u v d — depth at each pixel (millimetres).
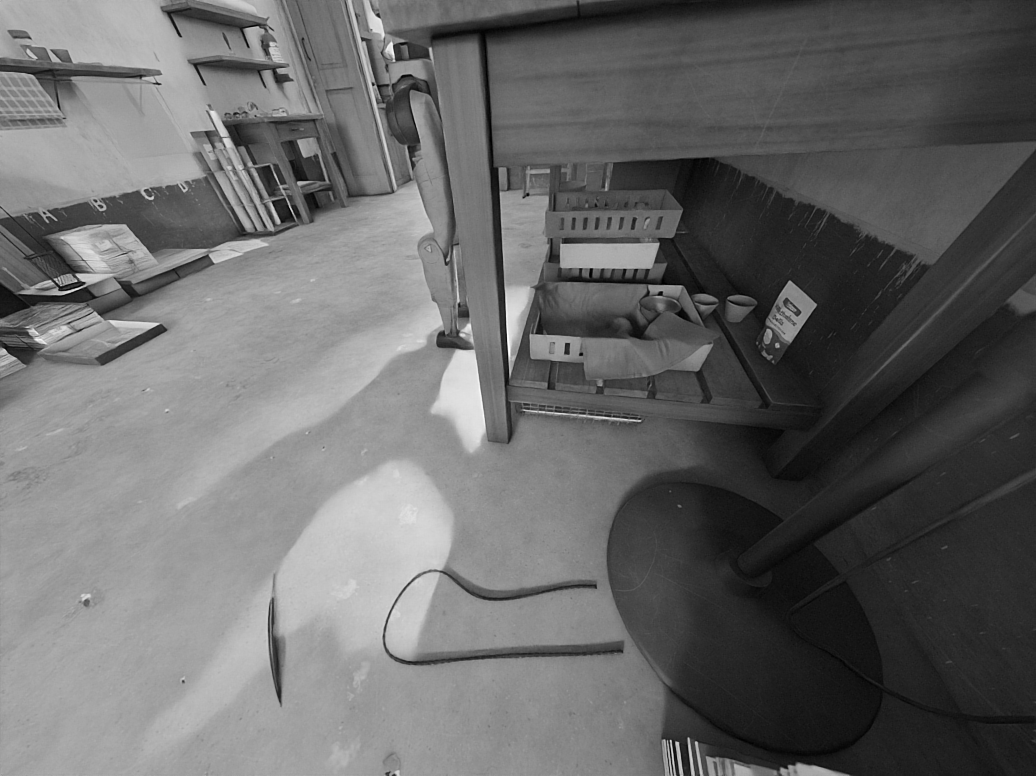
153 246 2131
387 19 314
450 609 563
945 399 252
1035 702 372
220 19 2296
